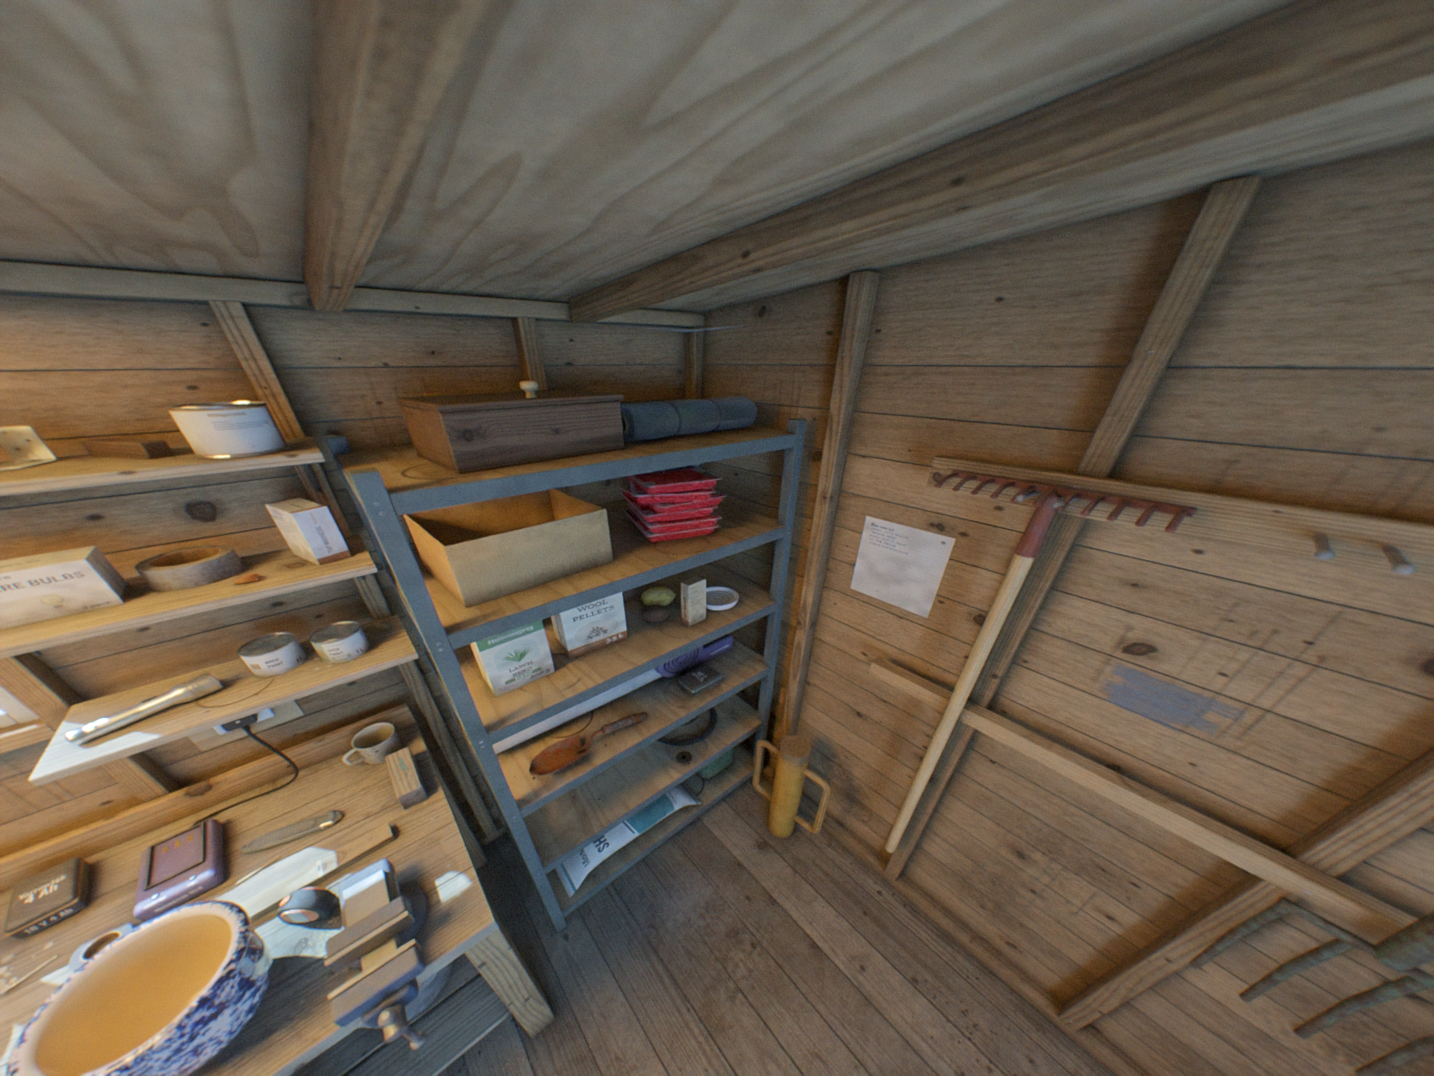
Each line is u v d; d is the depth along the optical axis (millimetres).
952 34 274
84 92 286
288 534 790
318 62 258
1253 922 688
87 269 602
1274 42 270
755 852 1539
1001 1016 1153
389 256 631
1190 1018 921
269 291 712
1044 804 992
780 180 458
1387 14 244
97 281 611
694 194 480
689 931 1327
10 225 472
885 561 1071
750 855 1530
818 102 334
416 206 475
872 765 1367
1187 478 645
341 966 647
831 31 267
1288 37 267
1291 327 535
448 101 312
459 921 756
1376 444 520
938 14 258
